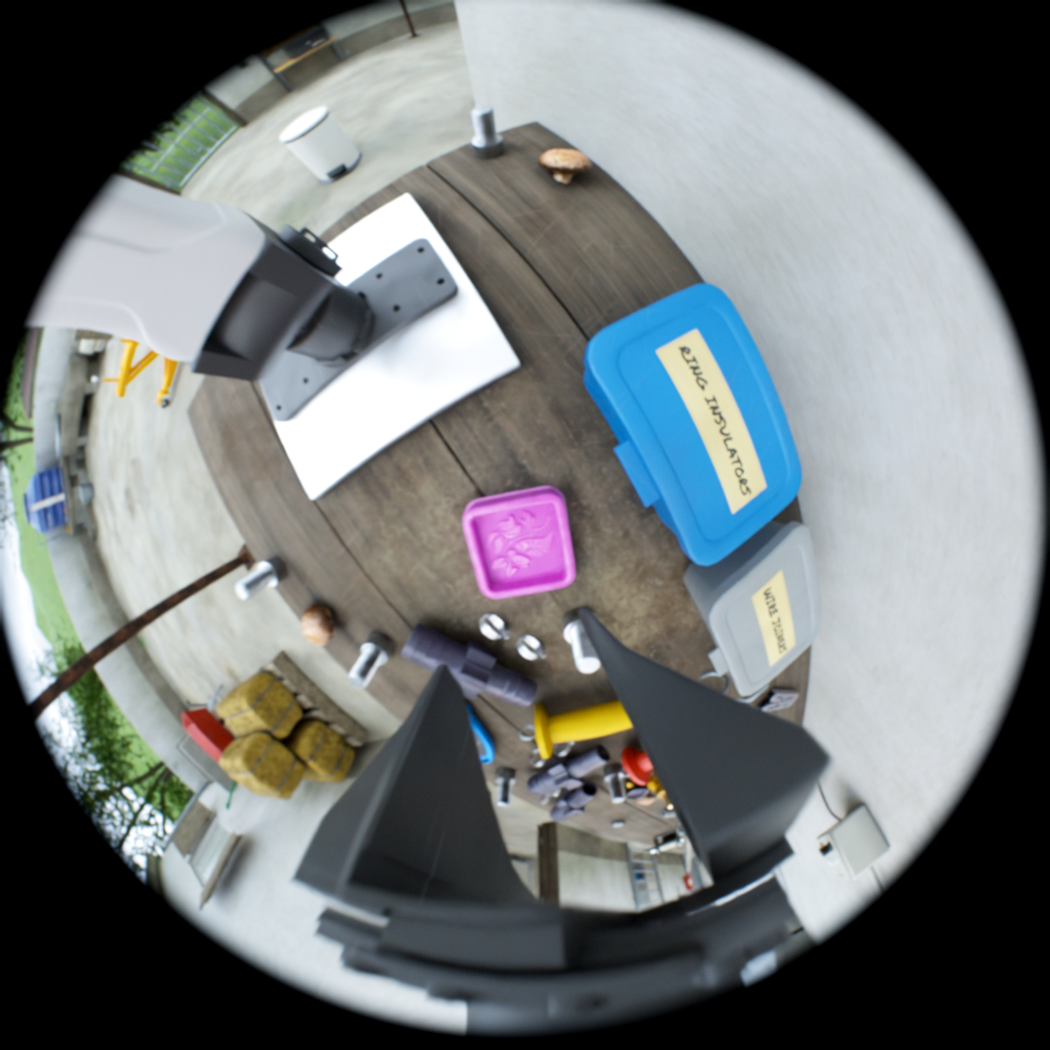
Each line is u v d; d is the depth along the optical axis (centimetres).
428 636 25.6
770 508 17.1
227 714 107.1
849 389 11.9
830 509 19.7
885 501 11.9
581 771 30.3
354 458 22.9
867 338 8.0
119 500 120.1
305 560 27.2
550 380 22.7
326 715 136.3
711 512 17.6
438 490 25.1
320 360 19.0
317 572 27.5
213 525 120.3
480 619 26.9
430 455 24.3
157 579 138.1
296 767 100.0
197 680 172.5
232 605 134.4
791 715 35.2
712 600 19.7
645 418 16.1
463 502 25.3
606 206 17.9
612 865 181.0
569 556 23.9
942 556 6.0
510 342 21.9
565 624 26.5
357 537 26.3
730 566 21.4
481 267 20.1
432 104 54.5
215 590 132.7
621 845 227.3
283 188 67.4
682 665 29.8
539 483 24.8
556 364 22.3
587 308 21.0
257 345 9.4
